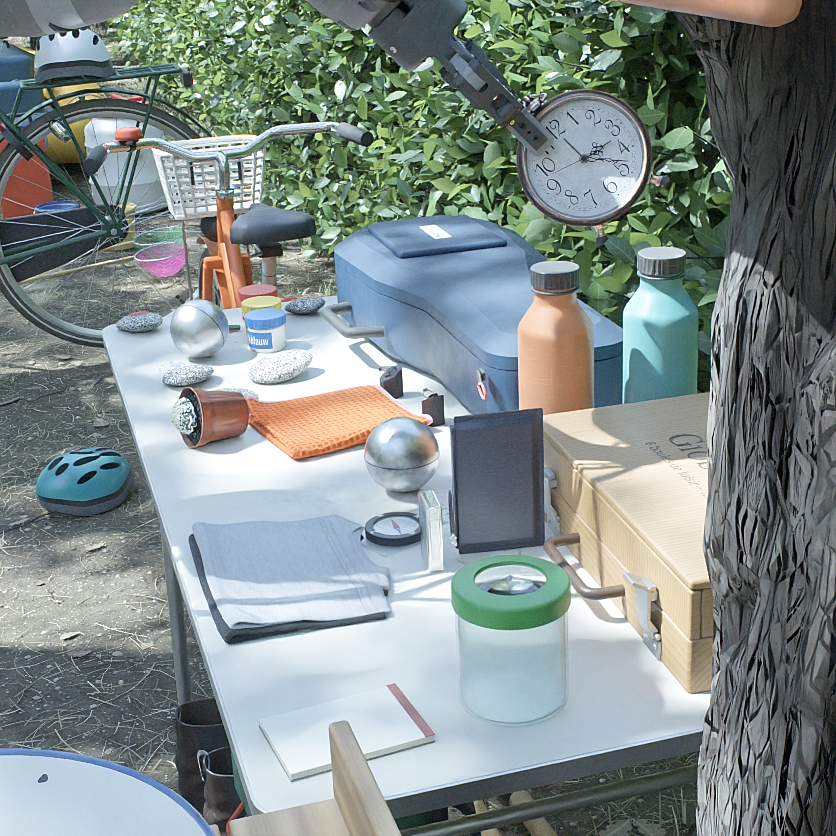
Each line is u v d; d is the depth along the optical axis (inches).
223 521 53.22
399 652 43.82
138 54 335.77
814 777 19.02
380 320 68.44
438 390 65.32
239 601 46.28
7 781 27.46
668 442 48.97
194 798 80.38
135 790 26.56
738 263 18.38
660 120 88.92
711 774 22.27
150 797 26.33
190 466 58.29
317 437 59.52
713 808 22.31
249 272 121.17
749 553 19.25
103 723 92.92
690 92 88.46
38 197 222.71
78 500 122.22
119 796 26.77
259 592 46.79
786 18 12.76
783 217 17.59
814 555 18.00
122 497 124.78
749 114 17.87
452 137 119.27
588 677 42.00
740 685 19.97
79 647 102.22
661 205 91.46
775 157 17.68
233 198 116.04
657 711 40.17
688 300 54.08
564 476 49.04
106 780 26.92
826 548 17.76
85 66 146.00
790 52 17.24
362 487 55.54
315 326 75.26
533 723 39.90
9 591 110.79
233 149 115.75
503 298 62.25
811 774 19.02
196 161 115.08
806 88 17.14
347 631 45.16
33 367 161.56
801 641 18.55
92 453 125.00
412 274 66.88
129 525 121.13
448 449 58.73
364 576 47.51
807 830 19.34
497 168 110.86
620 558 44.75
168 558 79.92
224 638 44.67
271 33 183.49
